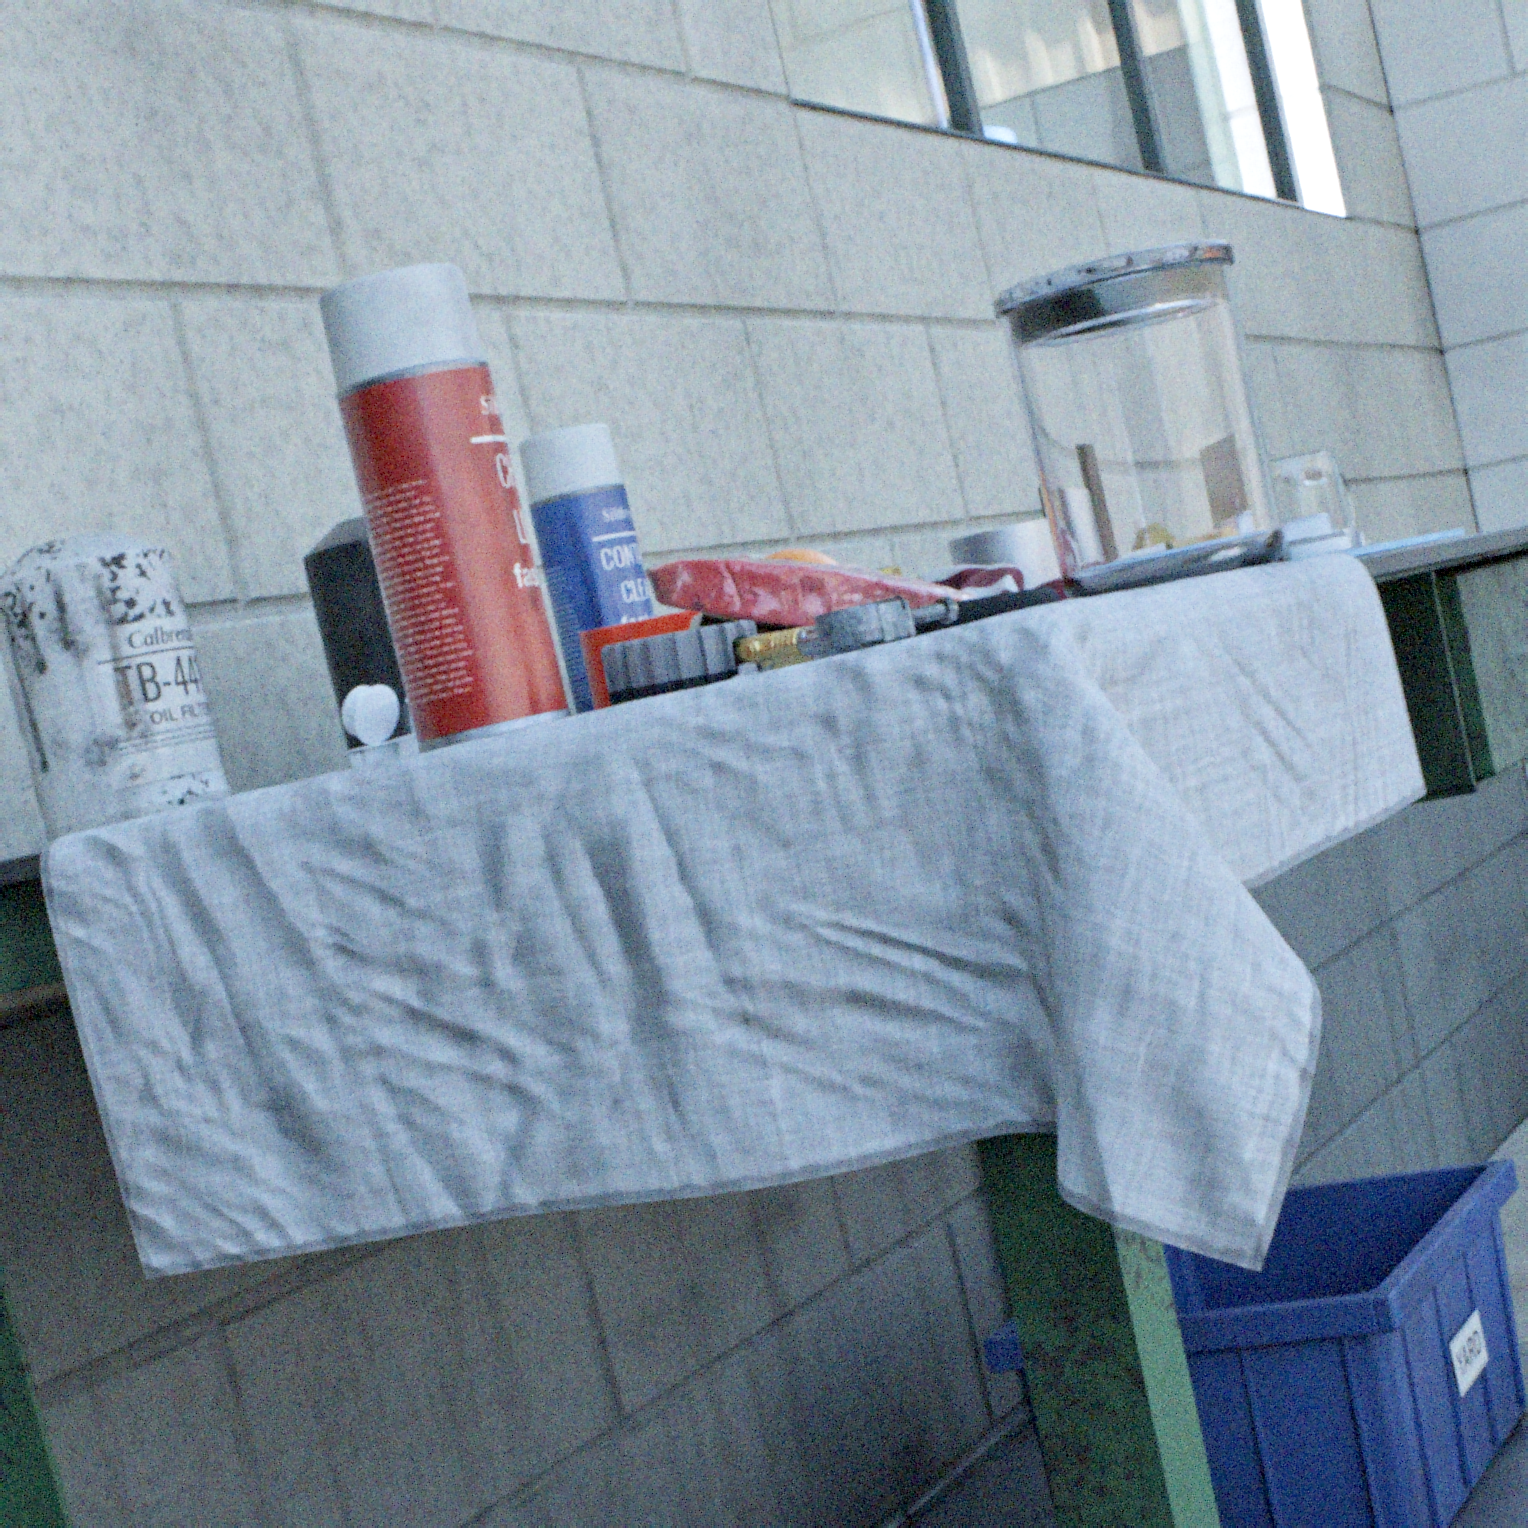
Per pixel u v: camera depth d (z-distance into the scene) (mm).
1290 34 4342
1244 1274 2398
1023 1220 1185
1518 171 4621
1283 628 1317
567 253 2218
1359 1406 1986
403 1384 1838
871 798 1127
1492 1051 4379
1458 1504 2092
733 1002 1160
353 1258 1816
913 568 2712
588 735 1172
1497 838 4591
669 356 2343
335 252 1947
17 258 1654
